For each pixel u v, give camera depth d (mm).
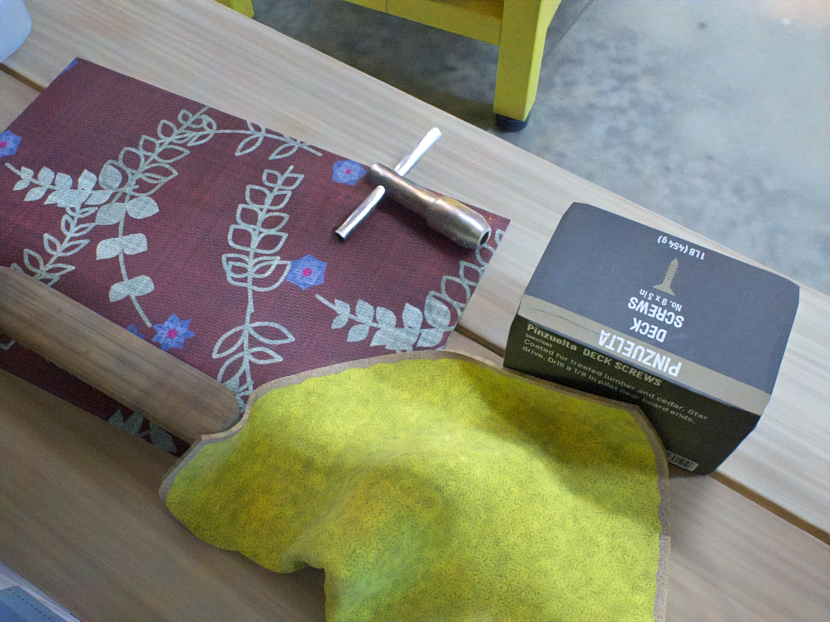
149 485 386
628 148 810
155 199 472
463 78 863
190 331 426
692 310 344
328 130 501
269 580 363
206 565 366
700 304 345
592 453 389
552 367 363
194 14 557
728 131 822
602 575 360
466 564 360
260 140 494
